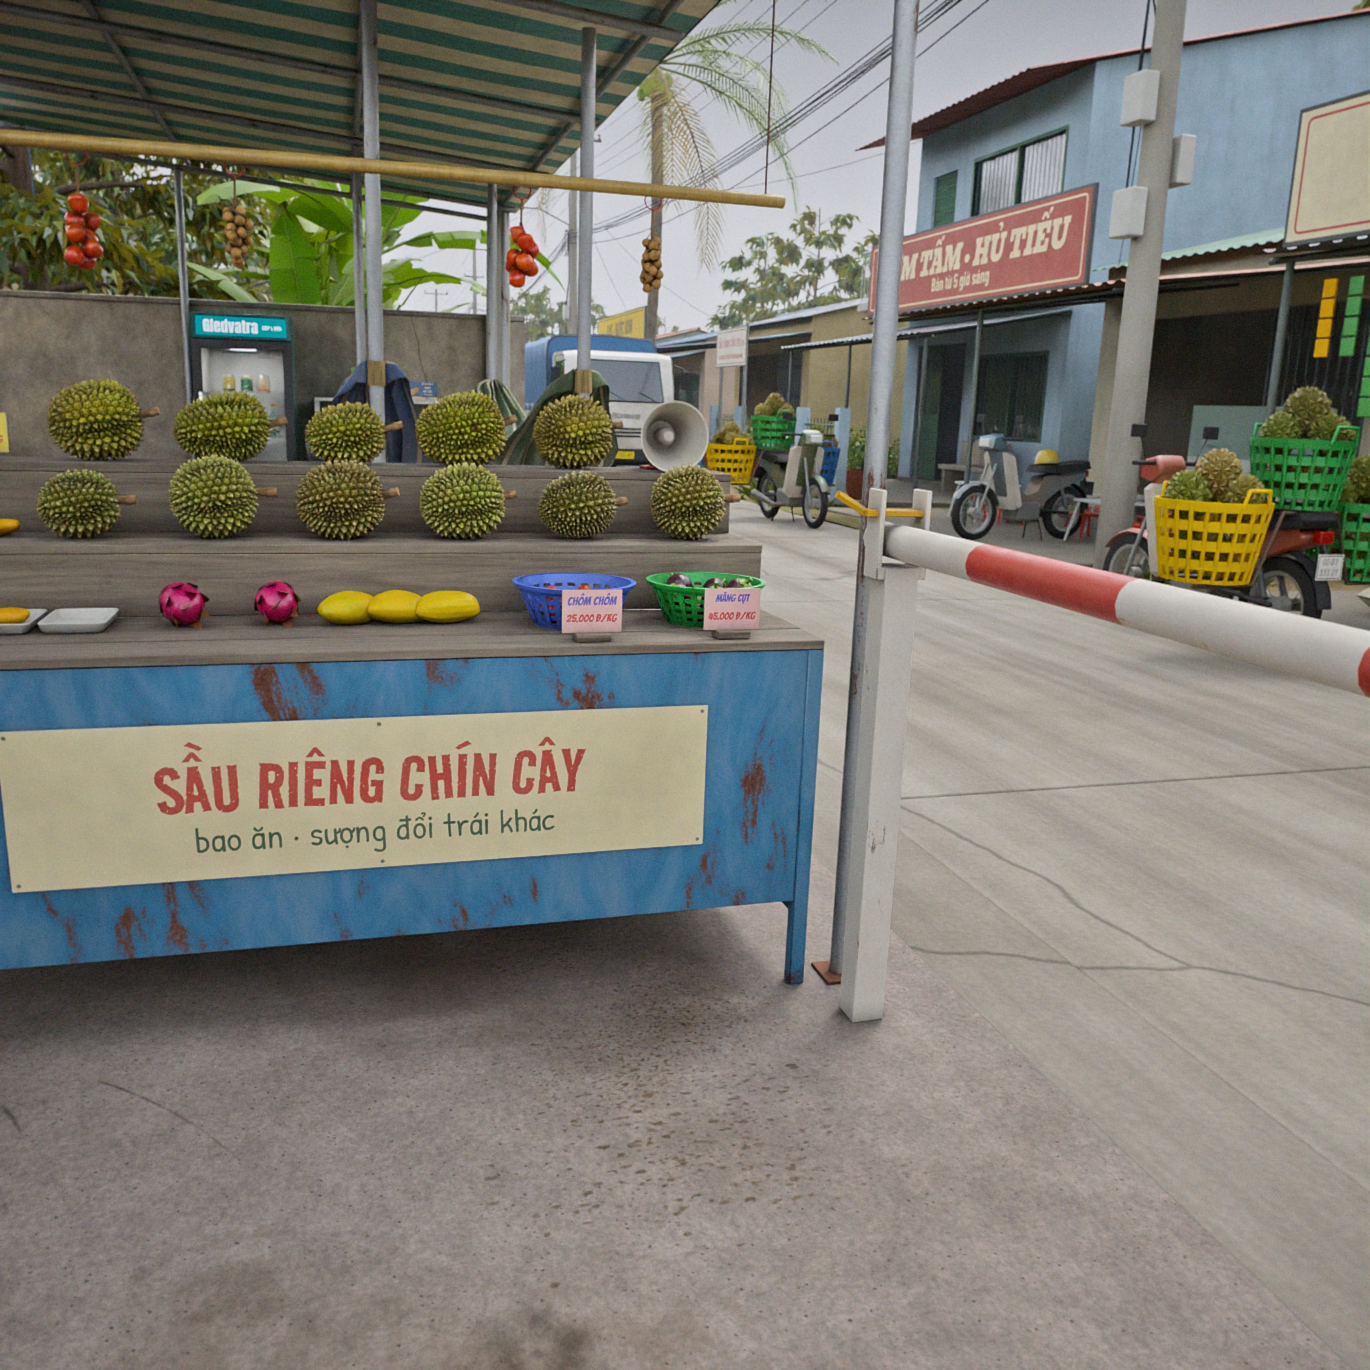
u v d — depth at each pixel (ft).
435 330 26.081
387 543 8.296
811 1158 6.486
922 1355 5.128
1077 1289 5.552
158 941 7.129
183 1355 4.975
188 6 14.115
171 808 6.953
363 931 7.482
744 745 7.933
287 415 23.685
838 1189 6.231
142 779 6.868
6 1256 5.501
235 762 6.997
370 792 7.270
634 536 9.287
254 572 8.021
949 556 6.501
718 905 8.162
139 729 6.799
